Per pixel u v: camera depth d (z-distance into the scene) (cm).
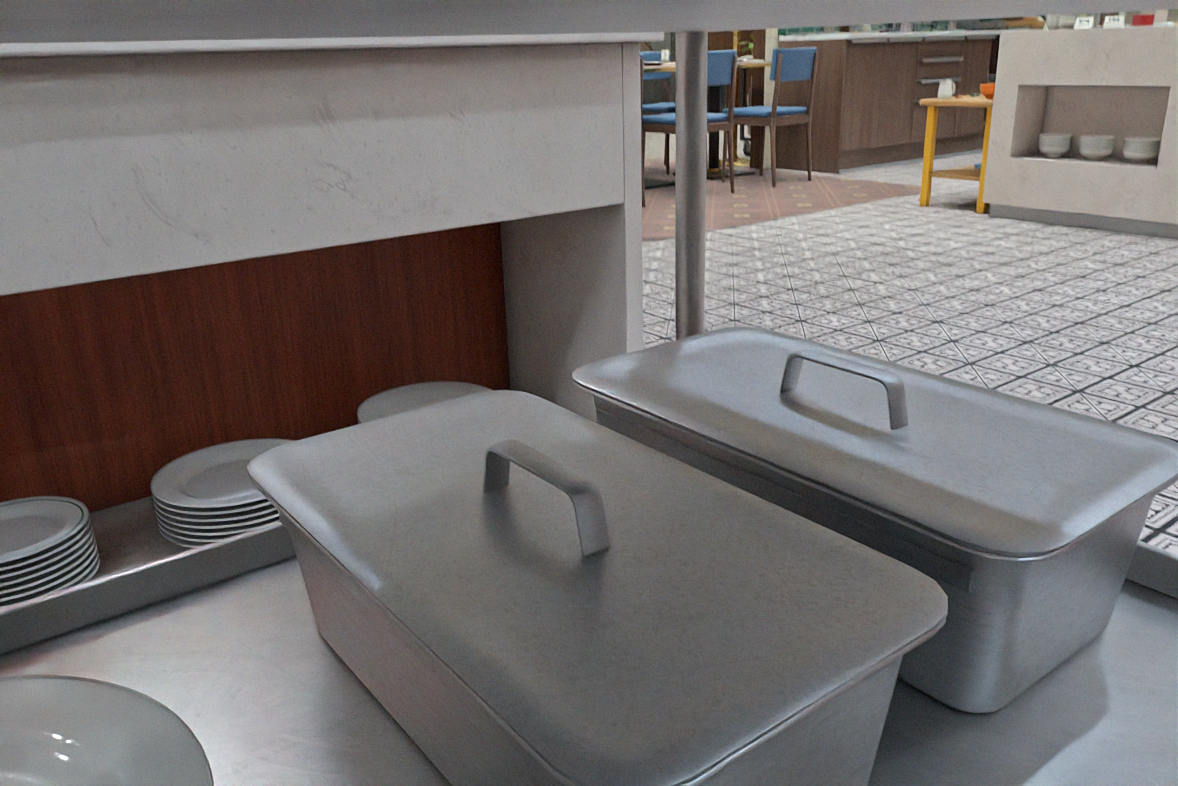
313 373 138.0
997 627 41.9
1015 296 330.5
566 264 139.0
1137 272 358.6
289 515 44.0
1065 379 249.0
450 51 104.7
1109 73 418.0
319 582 48.1
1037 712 44.7
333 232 101.7
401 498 45.1
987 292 336.8
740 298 338.9
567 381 145.9
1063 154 468.9
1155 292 330.1
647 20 39.4
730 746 28.3
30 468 118.2
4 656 51.4
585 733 29.1
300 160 97.6
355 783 41.6
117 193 88.1
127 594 54.8
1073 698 45.6
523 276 149.2
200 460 121.5
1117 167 424.2
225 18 26.0
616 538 40.8
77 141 85.0
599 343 136.9
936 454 48.1
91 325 118.4
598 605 35.9
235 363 130.7
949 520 41.2
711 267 388.0
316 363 137.9
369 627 43.3
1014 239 424.1
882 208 513.4
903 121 681.8
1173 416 222.8
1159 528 172.6
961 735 43.4
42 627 52.4
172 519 111.5
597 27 48.6
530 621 35.0
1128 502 42.4
